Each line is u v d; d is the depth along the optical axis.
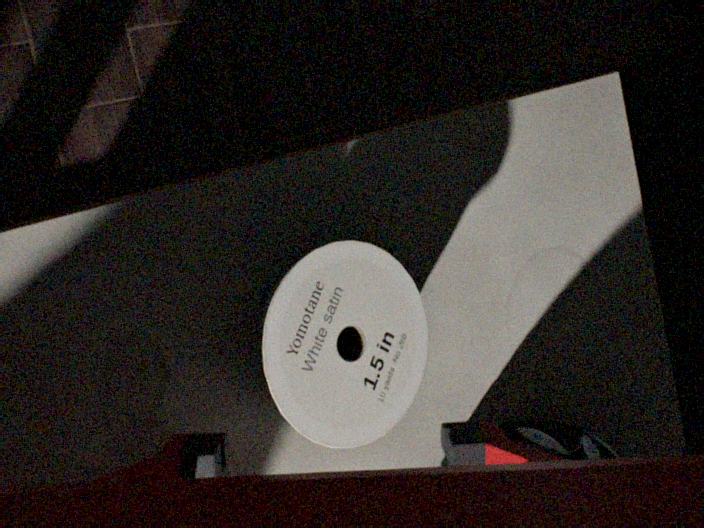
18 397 0.258
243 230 0.296
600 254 0.384
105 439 0.271
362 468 0.320
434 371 0.337
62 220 0.265
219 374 0.291
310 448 0.309
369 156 0.323
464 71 1.373
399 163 0.330
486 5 1.397
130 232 0.276
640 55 1.582
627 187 0.394
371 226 0.323
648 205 1.583
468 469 0.106
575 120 0.377
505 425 0.347
